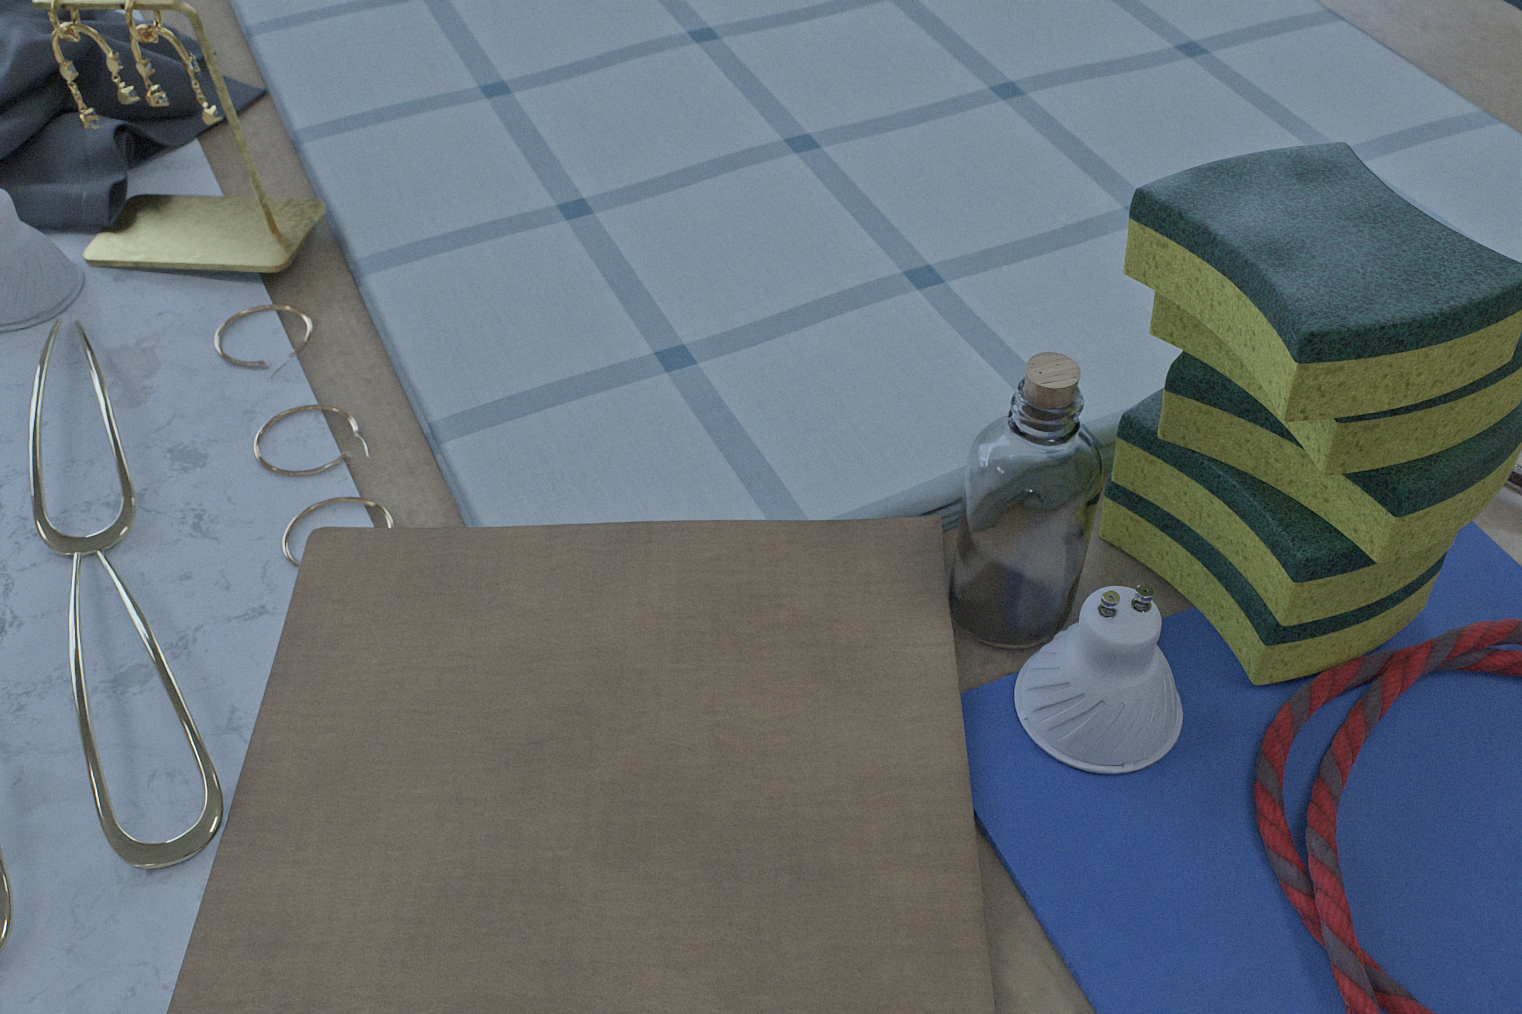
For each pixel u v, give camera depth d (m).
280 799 0.418
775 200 0.623
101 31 0.676
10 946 0.389
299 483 0.512
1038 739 0.434
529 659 0.450
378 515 0.504
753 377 0.547
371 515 0.504
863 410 0.530
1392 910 0.398
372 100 0.683
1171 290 0.410
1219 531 0.449
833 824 0.415
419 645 0.456
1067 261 0.596
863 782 0.424
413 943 0.387
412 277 0.590
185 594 0.476
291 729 0.434
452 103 0.682
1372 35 0.746
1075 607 0.478
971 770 0.429
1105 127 0.665
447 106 0.680
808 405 0.535
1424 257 0.374
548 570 0.473
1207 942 0.391
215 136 0.671
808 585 0.469
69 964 0.386
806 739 0.434
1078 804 0.421
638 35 0.721
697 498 0.500
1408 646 0.462
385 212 0.621
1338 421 0.382
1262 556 0.431
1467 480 0.399
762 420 0.530
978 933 0.392
